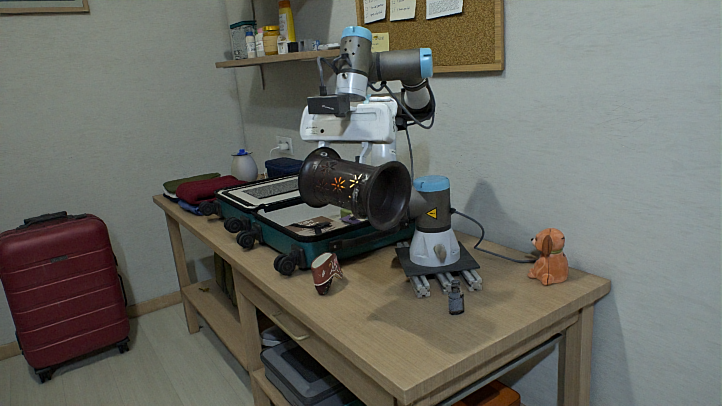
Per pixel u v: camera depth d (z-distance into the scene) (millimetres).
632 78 1034
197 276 2936
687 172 986
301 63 2178
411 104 1229
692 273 1021
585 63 1111
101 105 2502
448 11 1386
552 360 1377
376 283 1255
